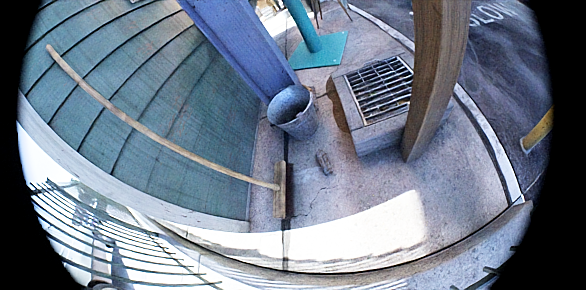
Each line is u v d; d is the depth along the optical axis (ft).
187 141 2.073
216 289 1.029
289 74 2.997
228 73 3.645
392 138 1.921
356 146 2.046
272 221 2.344
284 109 3.354
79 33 0.582
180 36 2.426
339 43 4.666
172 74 2.133
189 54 2.590
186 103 2.284
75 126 0.594
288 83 3.401
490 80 1.273
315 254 1.667
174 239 2.476
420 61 0.824
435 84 0.738
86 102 0.763
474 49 1.758
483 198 0.721
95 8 0.735
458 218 0.871
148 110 1.606
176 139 1.913
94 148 0.781
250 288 1.284
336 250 1.581
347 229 1.724
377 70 2.630
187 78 2.411
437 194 1.282
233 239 2.378
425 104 0.944
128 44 1.380
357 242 1.525
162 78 1.908
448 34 0.469
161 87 1.888
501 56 1.096
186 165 1.902
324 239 1.775
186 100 2.301
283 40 7.535
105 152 0.897
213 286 1.092
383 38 3.793
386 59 2.590
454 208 0.995
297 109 3.464
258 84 3.420
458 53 0.529
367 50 3.836
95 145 0.801
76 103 0.634
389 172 1.919
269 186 2.216
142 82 1.575
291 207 2.269
